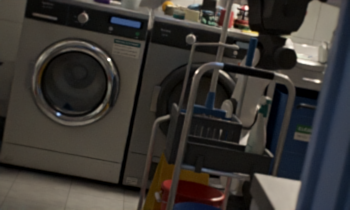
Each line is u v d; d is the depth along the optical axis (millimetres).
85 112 4794
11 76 5469
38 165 4857
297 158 5014
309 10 5490
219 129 3503
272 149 5004
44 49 4752
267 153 3096
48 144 4838
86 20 4707
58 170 4868
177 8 5020
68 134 4834
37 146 4837
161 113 4790
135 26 4744
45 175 4876
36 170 4944
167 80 4771
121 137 4851
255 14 4346
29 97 4789
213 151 3003
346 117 917
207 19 4845
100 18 4729
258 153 3036
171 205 3015
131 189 4947
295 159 5014
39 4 4701
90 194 4677
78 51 4727
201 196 3735
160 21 4751
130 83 4803
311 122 4975
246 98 4490
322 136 979
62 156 4855
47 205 4328
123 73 4792
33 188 4574
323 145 981
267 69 4350
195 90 2936
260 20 4307
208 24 4836
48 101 4769
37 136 4827
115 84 4703
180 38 4768
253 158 3022
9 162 4846
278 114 4968
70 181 4856
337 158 922
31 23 4722
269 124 5149
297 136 4987
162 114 4791
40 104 4751
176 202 3518
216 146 3125
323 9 5493
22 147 4836
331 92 971
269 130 5124
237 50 4795
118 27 4742
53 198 4467
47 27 4730
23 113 4802
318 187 976
